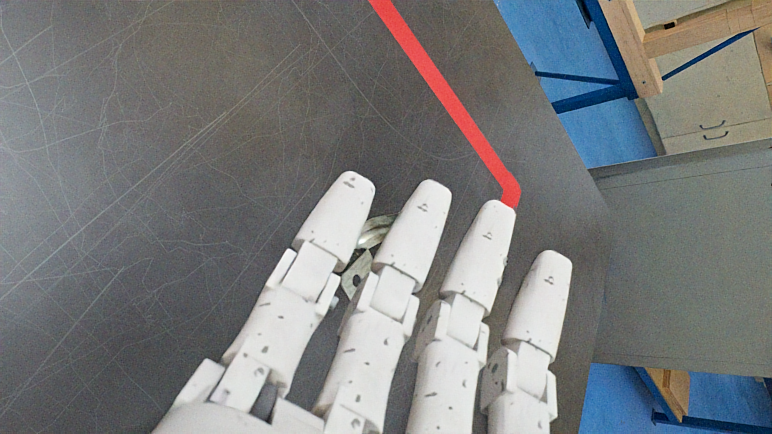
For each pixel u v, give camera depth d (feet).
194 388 0.261
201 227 0.780
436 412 0.340
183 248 0.756
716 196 4.489
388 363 0.352
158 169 0.741
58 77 0.657
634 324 5.192
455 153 1.292
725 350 4.677
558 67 8.412
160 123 0.750
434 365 0.375
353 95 1.048
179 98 0.775
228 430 0.223
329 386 0.325
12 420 0.586
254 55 0.882
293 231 0.904
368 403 0.318
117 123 0.705
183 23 0.792
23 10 0.636
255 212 0.852
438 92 1.265
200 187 0.785
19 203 0.613
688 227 4.687
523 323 0.430
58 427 0.618
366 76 1.082
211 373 0.280
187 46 0.793
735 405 15.710
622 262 5.153
